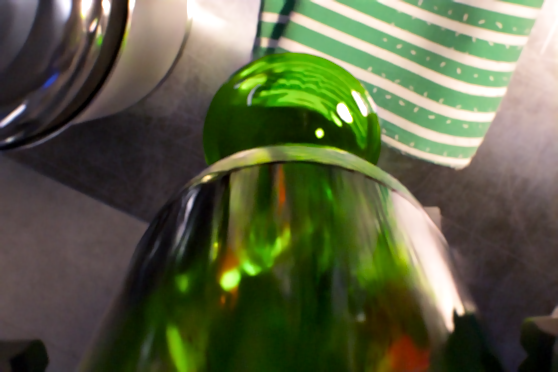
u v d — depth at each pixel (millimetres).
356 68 327
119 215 1388
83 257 1428
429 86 311
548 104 336
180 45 353
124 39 262
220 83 364
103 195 394
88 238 1415
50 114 259
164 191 386
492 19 291
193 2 353
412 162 356
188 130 374
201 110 370
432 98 311
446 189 356
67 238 1424
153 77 343
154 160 382
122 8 259
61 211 1410
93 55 250
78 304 1460
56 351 1501
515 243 357
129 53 287
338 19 322
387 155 357
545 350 85
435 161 330
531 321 88
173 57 352
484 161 349
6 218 1439
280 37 329
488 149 347
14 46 245
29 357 87
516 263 359
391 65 321
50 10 238
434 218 360
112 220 1394
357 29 322
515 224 354
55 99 254
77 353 1492
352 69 327
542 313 363
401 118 323
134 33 282
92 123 384
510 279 362
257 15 352
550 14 326
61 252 1435
